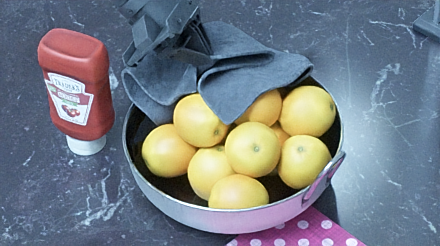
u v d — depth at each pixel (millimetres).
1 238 1409
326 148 1387
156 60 1445
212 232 1402
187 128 1385
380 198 1429
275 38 1640
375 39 1630
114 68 1611
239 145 1352
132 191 1453
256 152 1349
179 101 1410
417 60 1597
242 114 1374
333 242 1382
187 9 1348
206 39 1401
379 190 1438
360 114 1530
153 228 1410
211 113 1380
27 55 1637
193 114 1381
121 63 1617
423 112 1528
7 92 1586
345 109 1537
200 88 1393
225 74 1425
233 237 1396
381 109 1535
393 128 1510
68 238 1405
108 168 1482
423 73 1579
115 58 1625
